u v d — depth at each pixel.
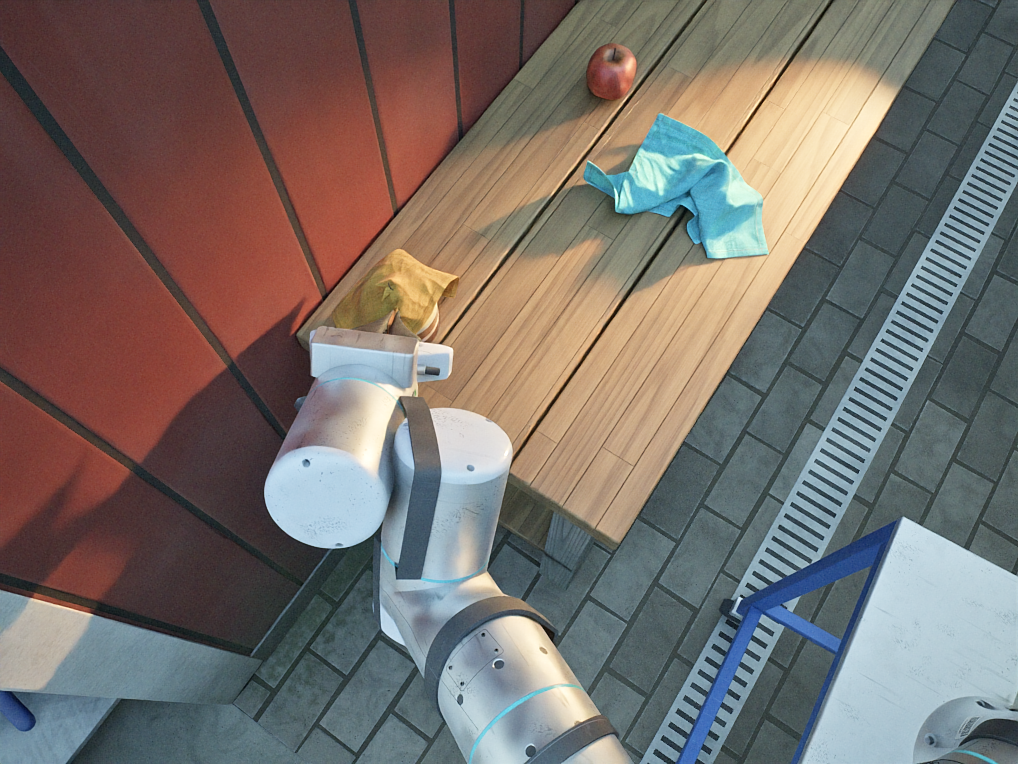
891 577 0.982
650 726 1.689
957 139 2.245
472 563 0.726
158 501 0.993
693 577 1.801
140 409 0.859
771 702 1.711
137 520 0.975
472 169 1.152
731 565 1.811
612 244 1.110
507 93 1.201
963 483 1.889
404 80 0.962
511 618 0.672
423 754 1.665
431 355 0.868
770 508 1.861
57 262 0.654
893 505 1.868
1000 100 2.296
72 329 0.709
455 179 1.145
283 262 0.947
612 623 1.763
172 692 1.355
